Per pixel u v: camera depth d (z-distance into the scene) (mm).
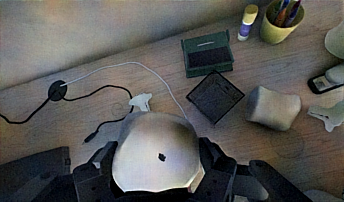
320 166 309
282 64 369
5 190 406
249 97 353
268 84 365
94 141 417
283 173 319
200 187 73
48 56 452
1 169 423
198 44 364
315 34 370
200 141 144
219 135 359
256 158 334
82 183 77
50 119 461
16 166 416
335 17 371
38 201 78
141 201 74
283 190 78
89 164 102
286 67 366
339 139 314
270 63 375
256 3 425
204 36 373
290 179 314
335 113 290
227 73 390
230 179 81
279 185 81
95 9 346
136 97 371
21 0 299
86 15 355
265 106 290
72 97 464
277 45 382
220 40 355
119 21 389
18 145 461
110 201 66
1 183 413
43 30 369
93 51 471
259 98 291
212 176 81
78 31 392
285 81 359
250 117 304
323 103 334
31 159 413
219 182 76
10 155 459
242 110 362
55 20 351
